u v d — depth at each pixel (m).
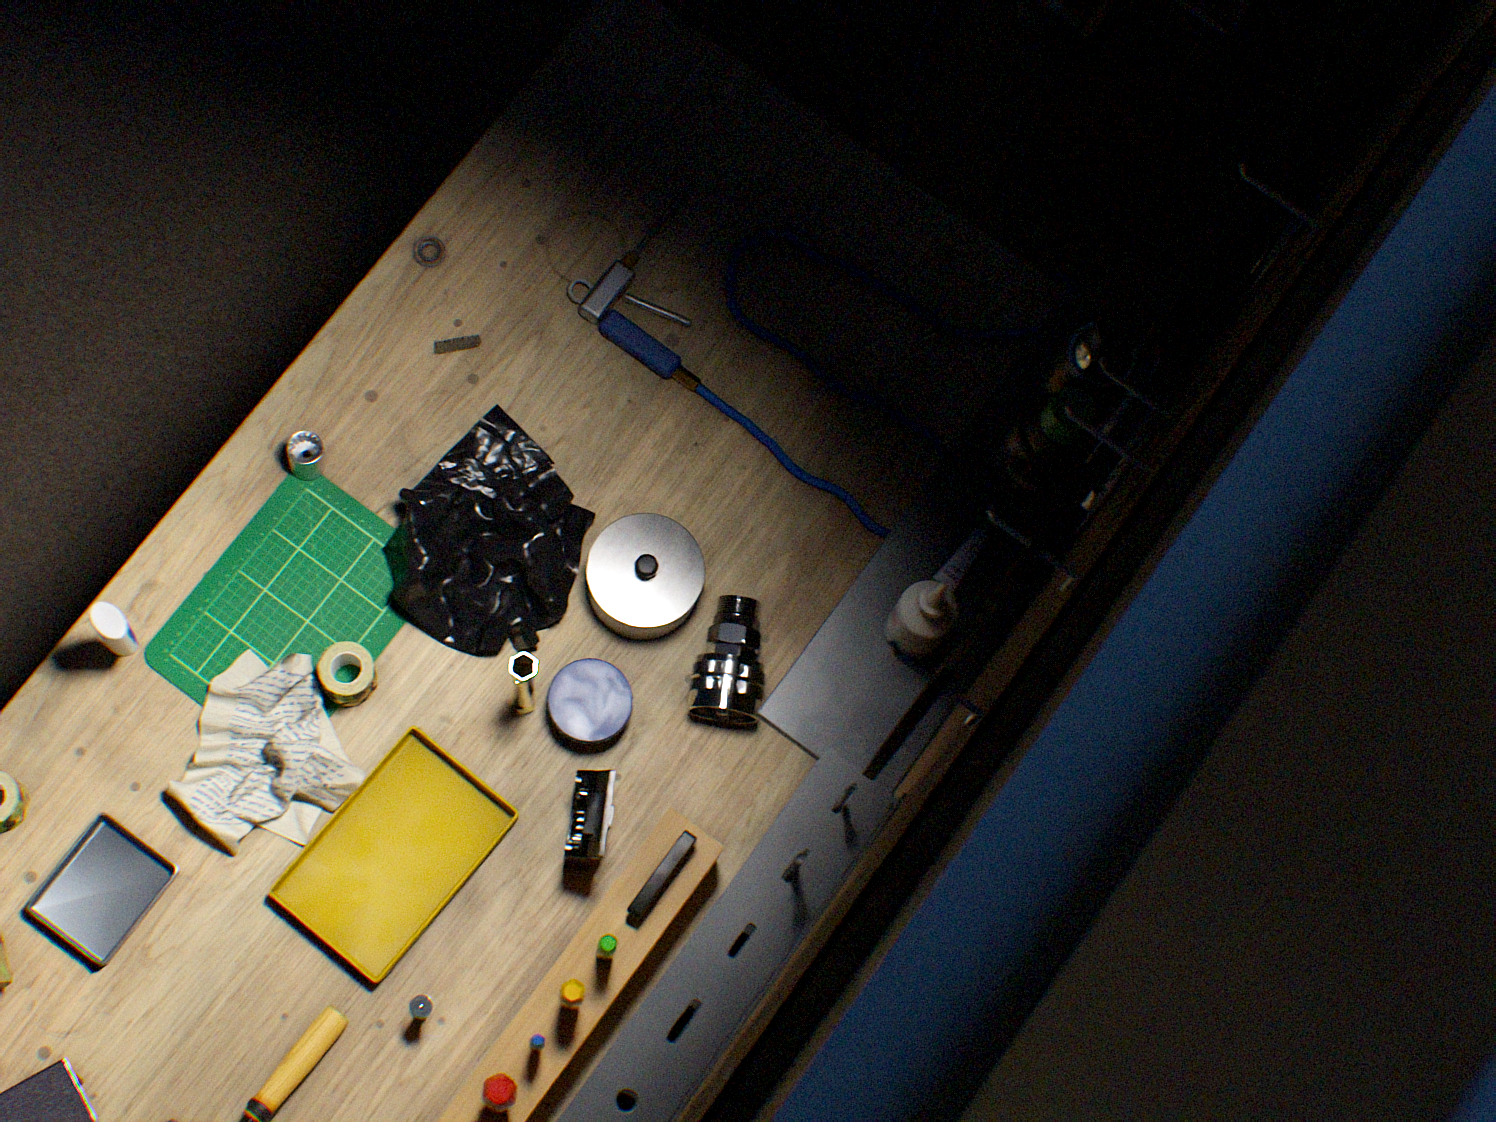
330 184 3.412
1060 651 1.411
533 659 2.191
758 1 3.491
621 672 2.311
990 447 2.113
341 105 3.443
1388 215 1.461
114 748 2.297
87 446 3.290
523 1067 2.163
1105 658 1.256
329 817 2.298
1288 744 0.522
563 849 2.308
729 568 2.390
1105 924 0.594
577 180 2.478
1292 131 3.090
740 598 2.328
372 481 2.382
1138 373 2.142
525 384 2.420
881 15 3.547
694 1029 1.685
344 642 2.287
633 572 2.315
